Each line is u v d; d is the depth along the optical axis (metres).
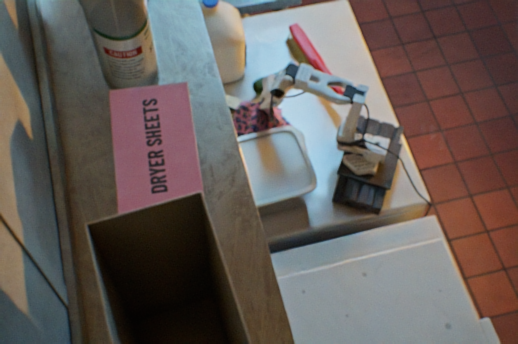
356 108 1.497
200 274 0.675
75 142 0.833
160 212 0.534
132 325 0.699
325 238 1.726
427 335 1.511
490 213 2.715
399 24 3.171
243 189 0.811
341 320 1.518
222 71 1.793
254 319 0.735
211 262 0.627
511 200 2.747
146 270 0.621
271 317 0.737
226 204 0.801
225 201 0.802
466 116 2.936
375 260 1.591
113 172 0.815
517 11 3.232
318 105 1.825
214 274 0.631
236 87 1.843
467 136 2.886
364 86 1.496
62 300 0.678
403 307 1.539
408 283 1.567
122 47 0.774
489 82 3.027
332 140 1.774
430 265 1.590
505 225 2.692
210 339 0.722
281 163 1.625
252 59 1.891
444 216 2.701
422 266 1.588
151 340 0.719
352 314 1.526
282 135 1.663
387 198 1.698
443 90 2.998
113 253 0.568
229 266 0.763
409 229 1.659
